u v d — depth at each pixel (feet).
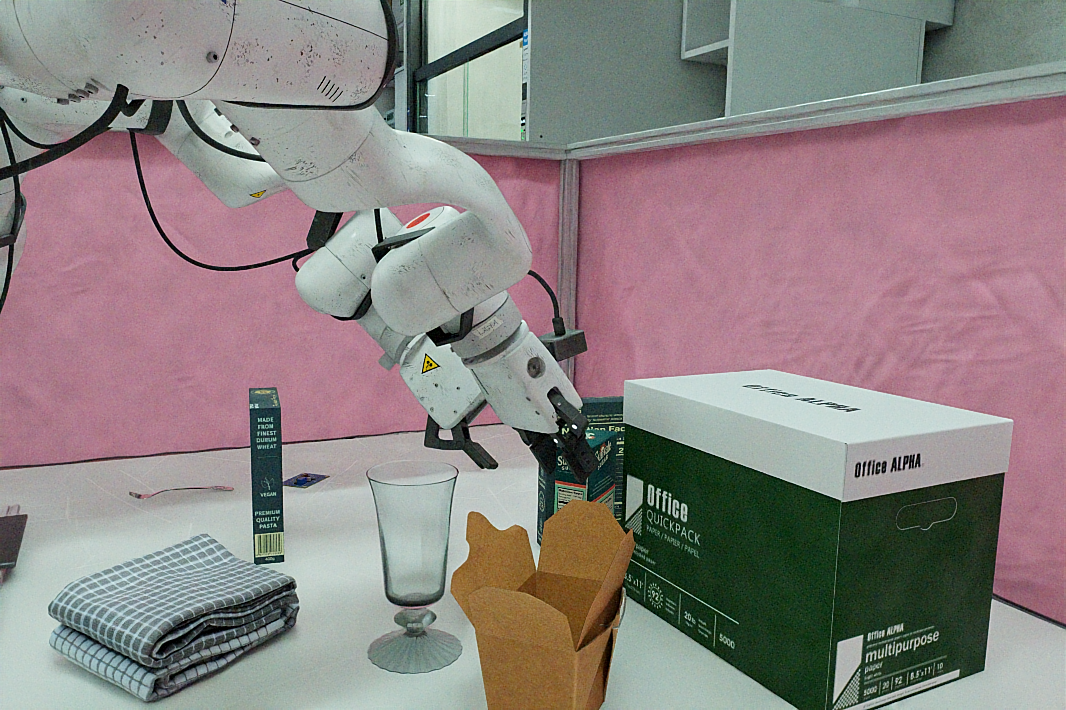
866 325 3.641
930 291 3.364
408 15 11.267
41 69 1.364
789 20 6.409
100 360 4.705
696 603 2.762
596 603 2.073
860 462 2.215
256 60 1.391
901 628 2.401
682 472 2.791
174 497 4.143
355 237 3.150
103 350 4.705
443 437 5.454
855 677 2.335
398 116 17.465
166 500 4.095
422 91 11.347
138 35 1.230
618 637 2.798
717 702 2.420
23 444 4.589
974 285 3.195
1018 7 6.653
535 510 4.059
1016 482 3.080
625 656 2.673
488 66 11.885
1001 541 3.148
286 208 5.018
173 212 4.756
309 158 1.864
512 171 5.626
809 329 3.955
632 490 3.049
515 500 4.204
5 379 4.514
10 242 3.178
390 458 4.928
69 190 4.519
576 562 2.477
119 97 1.318
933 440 2.344
